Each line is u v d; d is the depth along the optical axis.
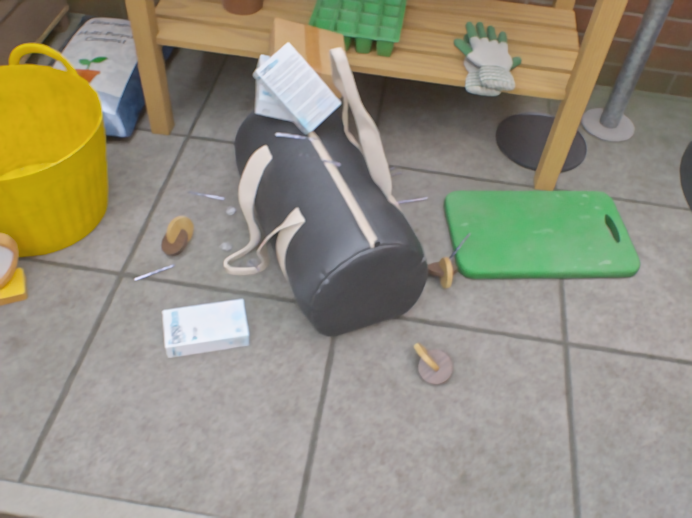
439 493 1.133
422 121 1.782
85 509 1.073
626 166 1.715
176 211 1.515
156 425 1.180
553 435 1.215
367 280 1.195
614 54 1.865
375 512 1.105
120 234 1.460
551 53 1.557
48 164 1.575
